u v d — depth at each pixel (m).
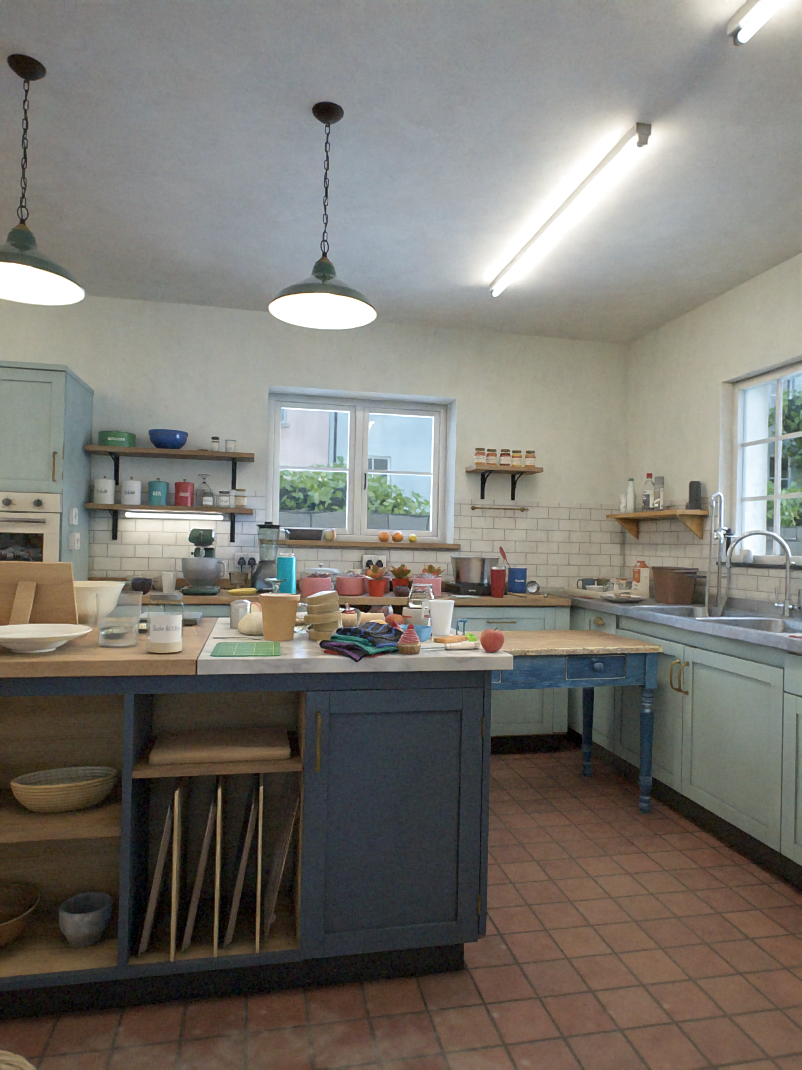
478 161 2.557
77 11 1.872
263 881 2.115
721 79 2.081
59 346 4.049
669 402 4.294
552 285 3.753
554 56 2.001
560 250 3.308
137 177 2.728
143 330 4.145
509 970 1.976
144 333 4.146
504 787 3.471
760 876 2.584
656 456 4.420
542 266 3.501
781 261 3.373
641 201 2.823
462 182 2.708
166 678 1.746
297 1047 1.656
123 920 1.723
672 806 3.268
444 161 2.563
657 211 2.904
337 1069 1.590
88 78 2.145
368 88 2.161
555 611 4.039
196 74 2.115
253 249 3.379
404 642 1.872
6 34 1.964
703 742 2.957
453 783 1.906
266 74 2.107
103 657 1.723
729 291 3.766
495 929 2.185
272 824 2.121
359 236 3.207
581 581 4.722
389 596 3.912
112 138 2.465
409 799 1.881
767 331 3.475
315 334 4.356
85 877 2.011
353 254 3.410
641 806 3.169
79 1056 1.611
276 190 2.804
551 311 4.167
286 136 2.428
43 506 3.452
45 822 1.744
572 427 4.713
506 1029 1.734
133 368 4.133
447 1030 1.726
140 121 2.360
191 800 2.072
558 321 4.349
